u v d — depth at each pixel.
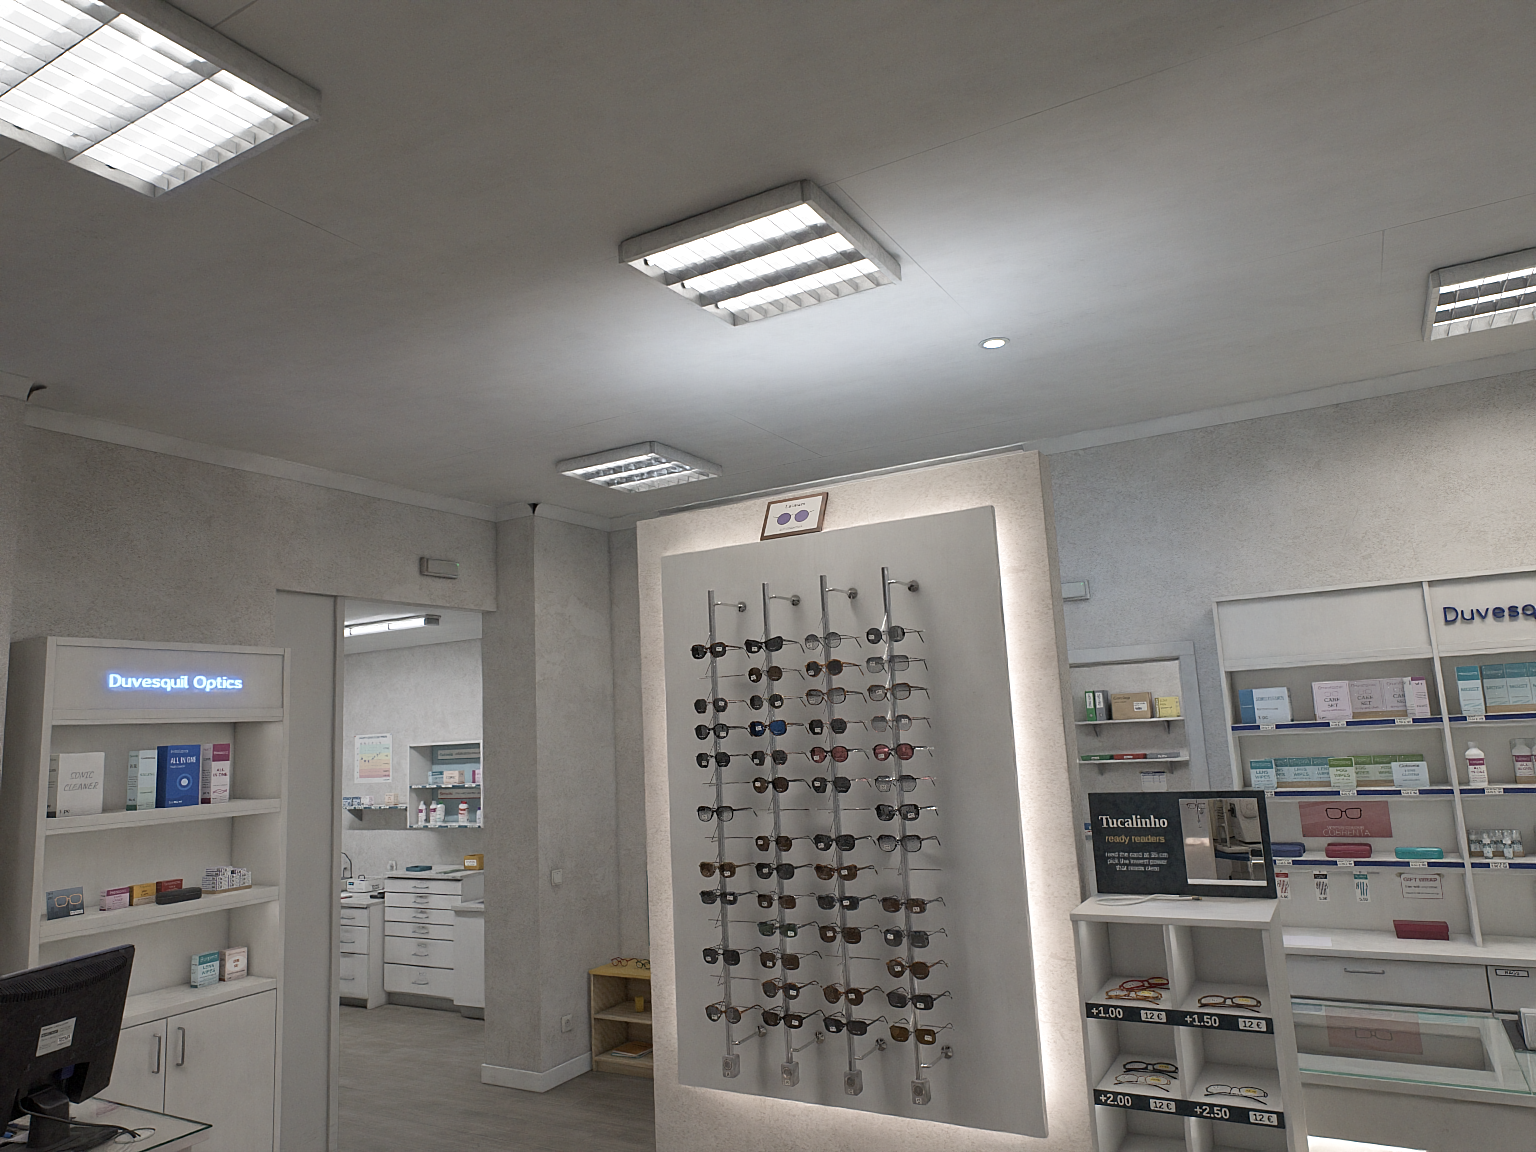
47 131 2.198
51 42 1.907
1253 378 4.408
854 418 4.686
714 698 3.109
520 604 5.976
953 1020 2.808
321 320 3.331
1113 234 3.017
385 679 8.592
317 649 5.037
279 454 4.785
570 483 5.602
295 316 3.290
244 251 2.851
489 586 6.039
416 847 8.198
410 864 8.210
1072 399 4.571
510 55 2.097
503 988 5.724
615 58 2.123
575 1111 5.194
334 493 5.179
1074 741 2.909
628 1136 4.832
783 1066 2.882
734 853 3.206
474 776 7.770
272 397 4.021
